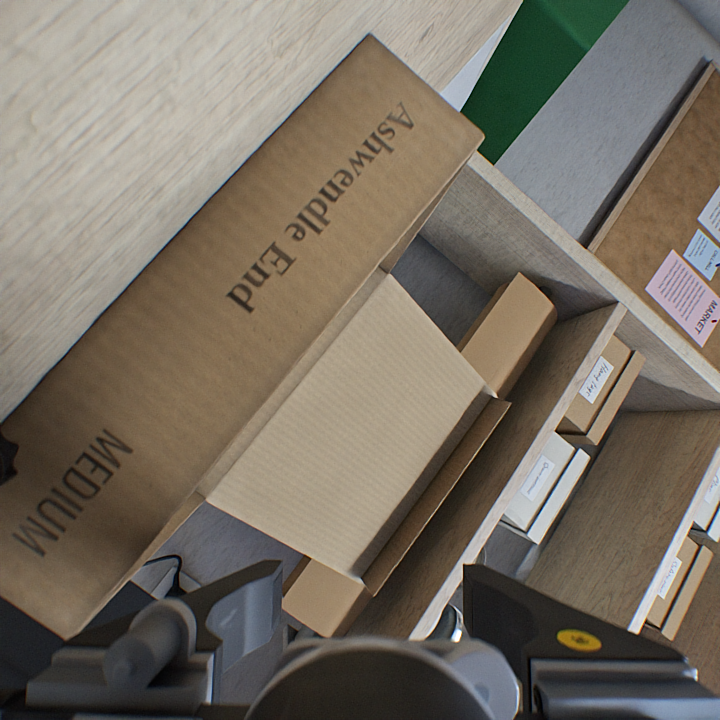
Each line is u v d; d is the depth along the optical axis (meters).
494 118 0.718
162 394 0.160
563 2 0.540
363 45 0.183
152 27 0.094
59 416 0.153
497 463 0.613
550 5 0.535
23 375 0.143
